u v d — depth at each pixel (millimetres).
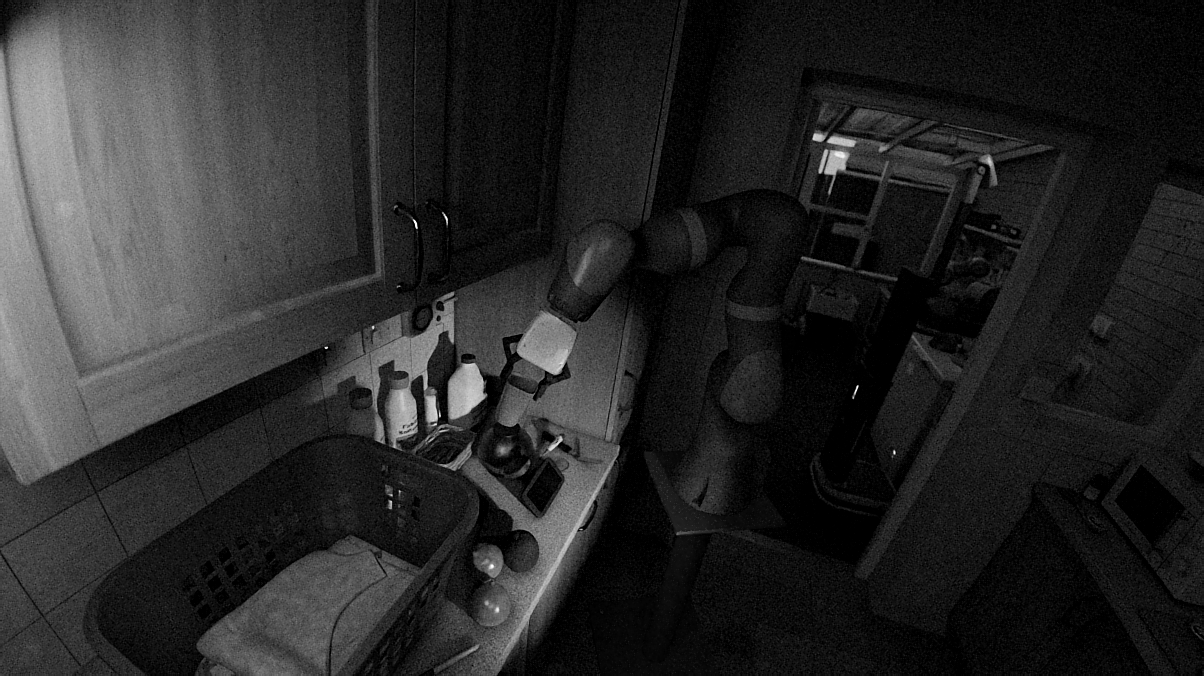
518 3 793
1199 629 875
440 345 1410
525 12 821
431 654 759
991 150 3279
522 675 1231
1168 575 1049
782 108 1388
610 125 1065
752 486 1277
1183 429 1369
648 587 1962
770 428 3304
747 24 1333
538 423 1442
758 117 1420
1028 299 1469
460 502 834
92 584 606
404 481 1128
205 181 406
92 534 600
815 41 1290
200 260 422
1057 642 1212
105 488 612
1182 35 944
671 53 965
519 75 866
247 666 606
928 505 1779
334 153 538
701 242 887
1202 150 1020
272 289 513
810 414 3573
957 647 1768
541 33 894
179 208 390
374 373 1159
